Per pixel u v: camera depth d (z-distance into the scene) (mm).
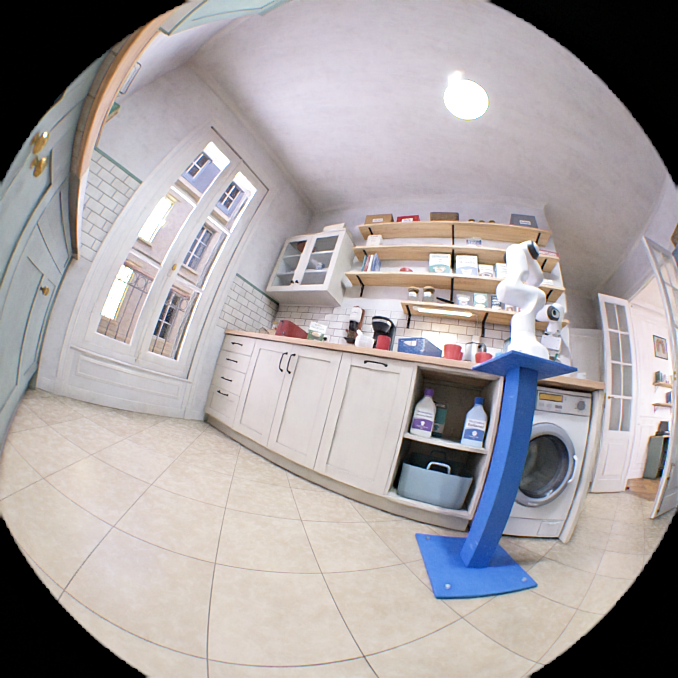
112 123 521
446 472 1360
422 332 1822
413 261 2047
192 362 1735
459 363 1074
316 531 752
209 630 178
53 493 213
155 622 122
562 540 535
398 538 785
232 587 342
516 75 475
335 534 758
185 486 741
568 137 687
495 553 596
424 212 2158
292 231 2625
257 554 517
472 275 1546
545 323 1260
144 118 726
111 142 615
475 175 1652
